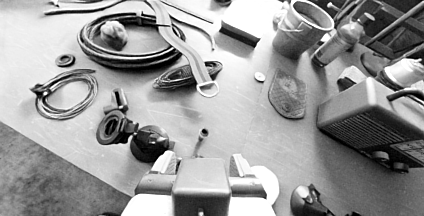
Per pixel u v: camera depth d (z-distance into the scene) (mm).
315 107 441
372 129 310
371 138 330
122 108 322
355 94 321
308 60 540
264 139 359
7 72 302
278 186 300
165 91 362
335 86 508
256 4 649
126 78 356
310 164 354
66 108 295
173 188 73
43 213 862
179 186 74
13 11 376
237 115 373
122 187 259
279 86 441
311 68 523
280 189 313
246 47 496
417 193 380
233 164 159
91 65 352
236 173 142
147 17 430
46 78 315
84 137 281
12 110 272
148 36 431
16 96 285
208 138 332
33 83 304
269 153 345
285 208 298
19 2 394
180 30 430
